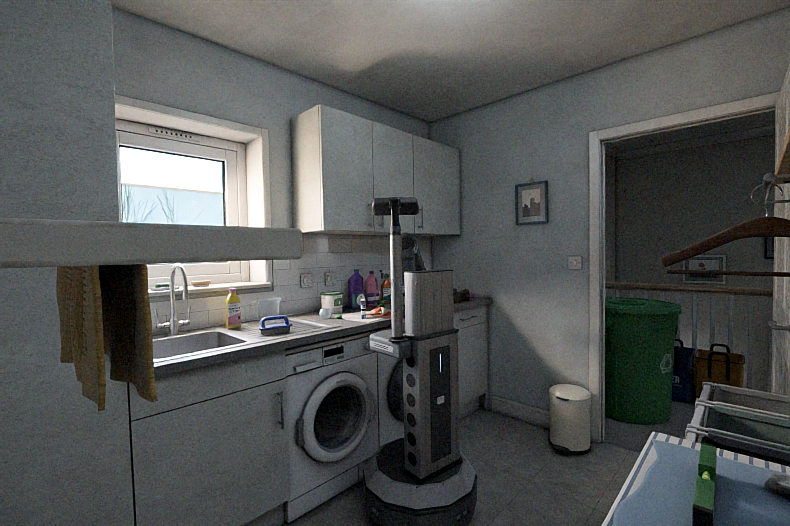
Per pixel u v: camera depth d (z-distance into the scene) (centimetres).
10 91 106.0
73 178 116.3
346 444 196.5
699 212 398.6
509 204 283.8
